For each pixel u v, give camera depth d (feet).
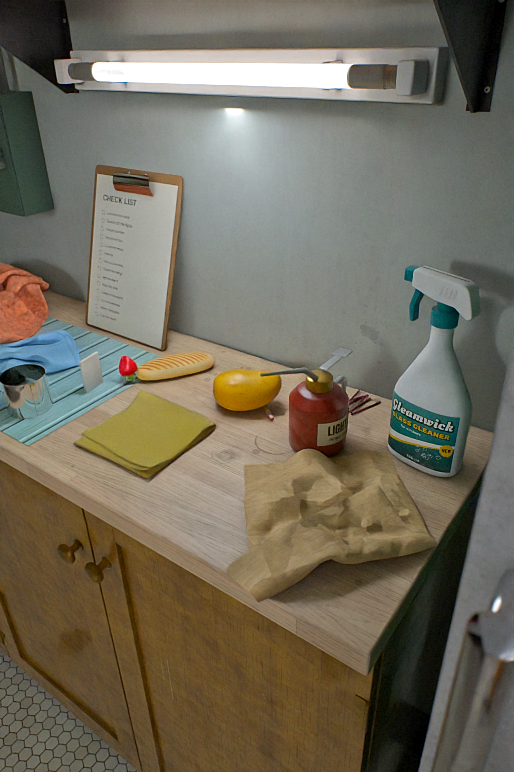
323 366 2.683
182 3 2.926
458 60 2.031
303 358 3.444
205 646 2.706
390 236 2.802
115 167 3.671
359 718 2.158
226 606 2.389
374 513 2.343
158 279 3.610
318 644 2.003
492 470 0.828
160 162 3.451
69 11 3.372
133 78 3.013
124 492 2.563
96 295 3.950
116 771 4.356
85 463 2.744
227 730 2.956
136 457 2.710
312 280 3.173
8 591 4.125
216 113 3.082
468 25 2.015
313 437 2.670
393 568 2.168
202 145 3.222
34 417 3.079
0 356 3.481
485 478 0.841
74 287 4.490
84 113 3.646
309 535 2.215
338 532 2.290
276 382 3.035
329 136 2.769
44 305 4.155
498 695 0.739
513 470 0.808
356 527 2.309
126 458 2.704
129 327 3.820
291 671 2.356
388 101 2.435
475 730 0.782
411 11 2.344
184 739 3.352
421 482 2.578
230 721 2.890
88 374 3.247
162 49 3.044
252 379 3.001
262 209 3.168
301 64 2.487
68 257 4.373
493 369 2.781
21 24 3.232
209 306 3.719
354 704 2.139
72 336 3.910
